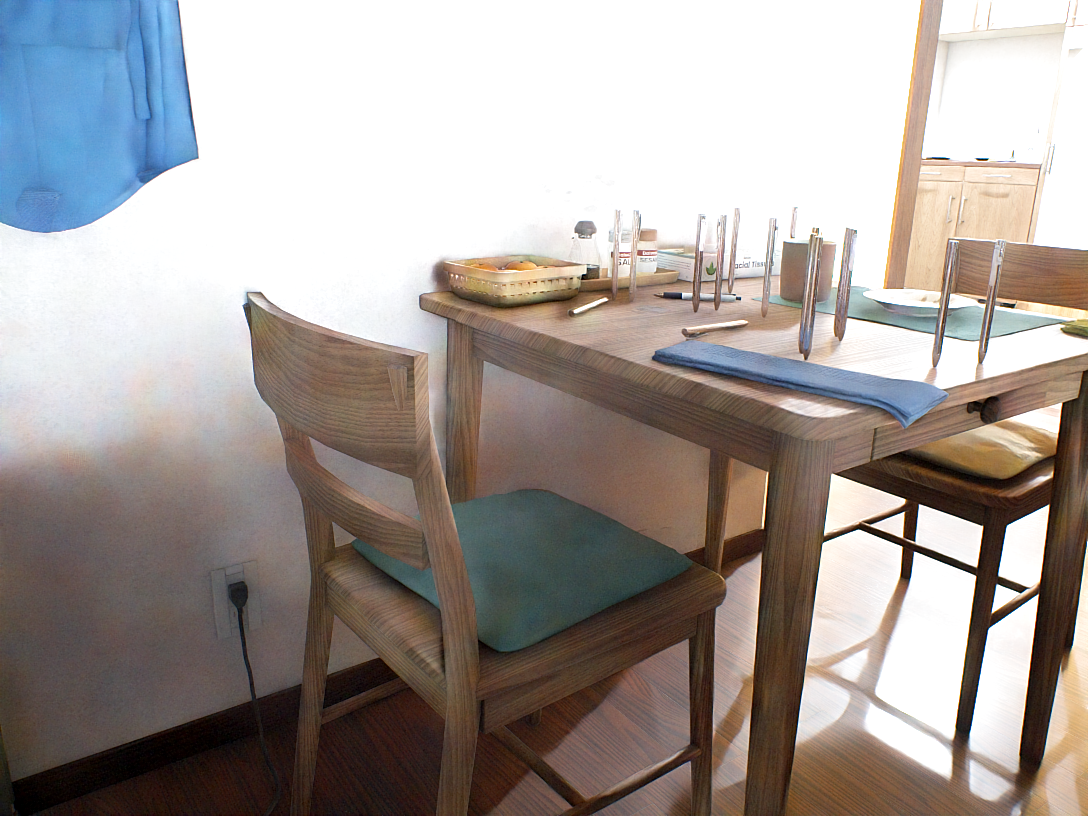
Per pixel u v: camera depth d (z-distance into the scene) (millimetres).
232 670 1393
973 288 1769
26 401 1128
